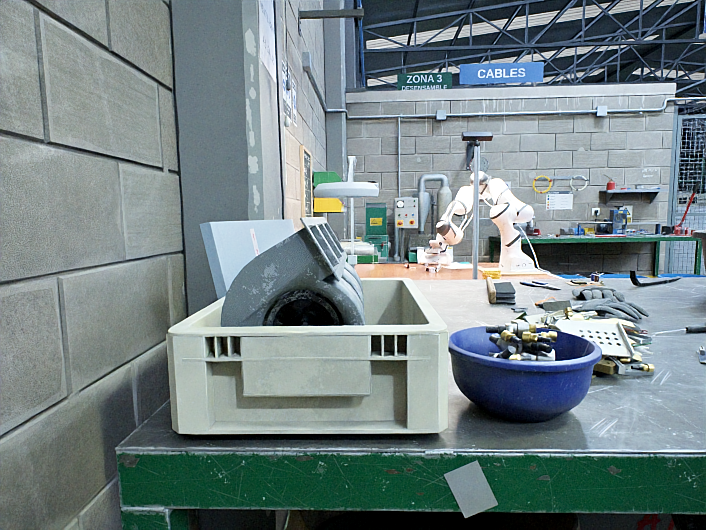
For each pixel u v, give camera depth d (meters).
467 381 0.516
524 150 5.470
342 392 0.461
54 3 0.734
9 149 0.640
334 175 3.838
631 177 5.457
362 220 5.643
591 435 0.479
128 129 0.954
